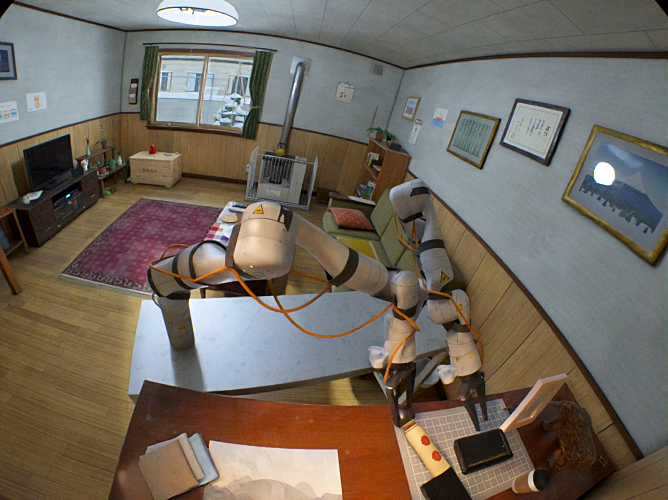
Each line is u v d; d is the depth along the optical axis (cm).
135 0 136.3
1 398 76.7
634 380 57.6
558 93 101.5
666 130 49.3
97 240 219.0
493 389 134.5
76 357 123.4
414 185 68.2
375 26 184.9
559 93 100.9
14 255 157.9
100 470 81.2
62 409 94.3
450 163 217.0
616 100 68.4
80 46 176.6
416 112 292.8
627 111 64.2
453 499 44.4
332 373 87.1
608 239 79.5
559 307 103.0
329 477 48.6
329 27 219.6
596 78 76.0
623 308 69.2
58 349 120.4
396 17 149.9
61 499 60.5
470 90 186.9
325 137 395.9
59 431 84.4
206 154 387.9
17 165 152.6
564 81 95.8
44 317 131.6
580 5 51.1
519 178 137.9
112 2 131.1
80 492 67.7
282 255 37.5
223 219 229.0
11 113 126.4
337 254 46.7
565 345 94.3
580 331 88.5
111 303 169.5
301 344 94.2
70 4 114.8
